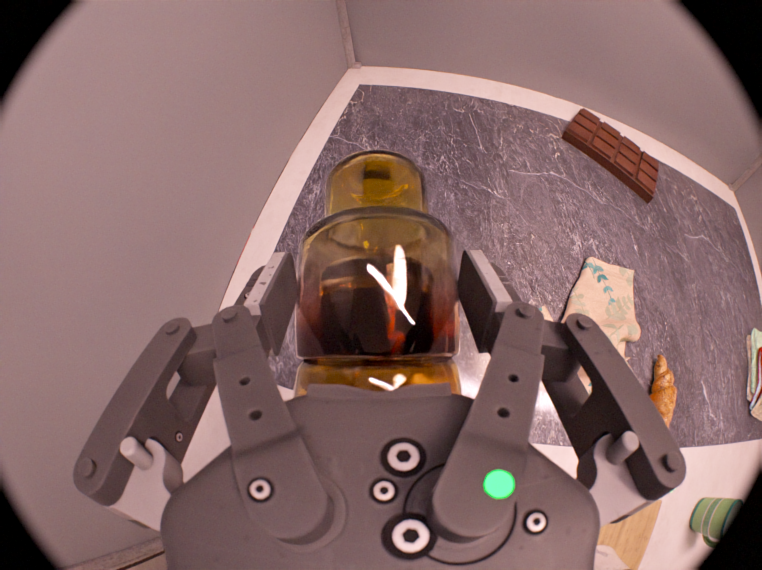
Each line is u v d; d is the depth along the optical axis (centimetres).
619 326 37.3
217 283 47.7
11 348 12.8
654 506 27.2
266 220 55.2
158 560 60.5
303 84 55.9
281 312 10.3
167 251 34.8
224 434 41.5
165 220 33.1
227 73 34.1
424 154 57.6
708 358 35.3
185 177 34.5
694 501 25.0
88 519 18.7
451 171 55.4
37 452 14.1
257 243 53.5
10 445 10.6
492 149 57.0
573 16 39.3
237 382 5.4
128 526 25.8
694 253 43.9
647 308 41.5
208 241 43.2
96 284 23.9
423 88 67.4
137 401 5.3
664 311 40.7
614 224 48.3
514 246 48.4
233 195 46.4
